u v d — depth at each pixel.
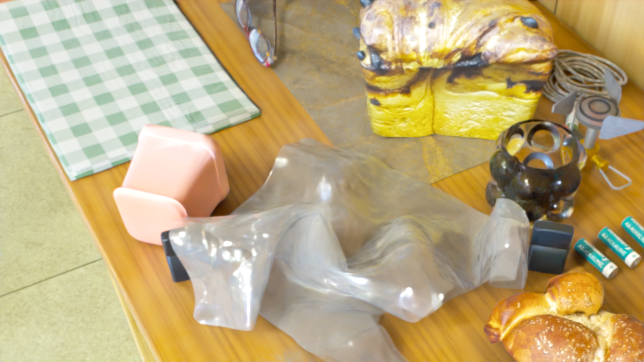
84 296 1.775
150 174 0.751
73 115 0.891
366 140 0.896
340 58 0.981
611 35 0.990
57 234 1.877
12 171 1.990
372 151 0.886
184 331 0.734
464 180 0.868
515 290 0.781
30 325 1.723
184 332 0.734
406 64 0.813
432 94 0.860
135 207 0.750
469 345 0.740
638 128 0.809
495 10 0.808
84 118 0.889
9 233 1.871
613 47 0.995
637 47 0.961
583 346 0.657
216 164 0.783
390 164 0.876
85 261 1.833
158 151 0.763
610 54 1.005
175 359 0.716
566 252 0.769
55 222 1.898
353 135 0.900
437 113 0.880
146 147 0.765
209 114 0.902
